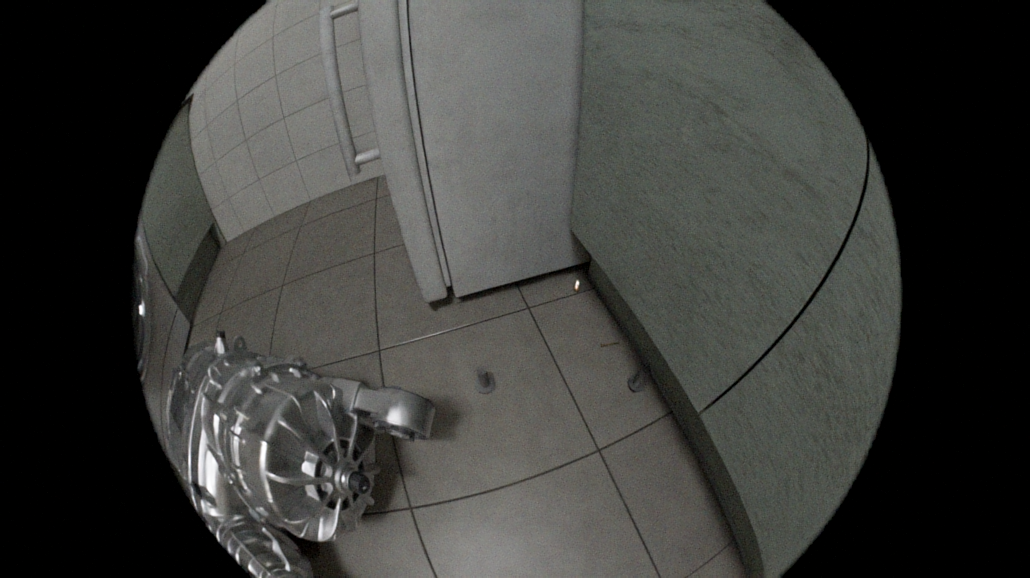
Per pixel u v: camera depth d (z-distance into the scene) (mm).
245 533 142
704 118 204
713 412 294
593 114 370
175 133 266
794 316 171
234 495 178
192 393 204
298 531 179
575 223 541
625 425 470
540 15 269
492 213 499
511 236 549
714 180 225
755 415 225
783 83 101
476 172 433
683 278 312
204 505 103
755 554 209
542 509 382
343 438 285
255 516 169
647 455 429
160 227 357
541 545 340
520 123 395
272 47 457
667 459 419
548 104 383
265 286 705
